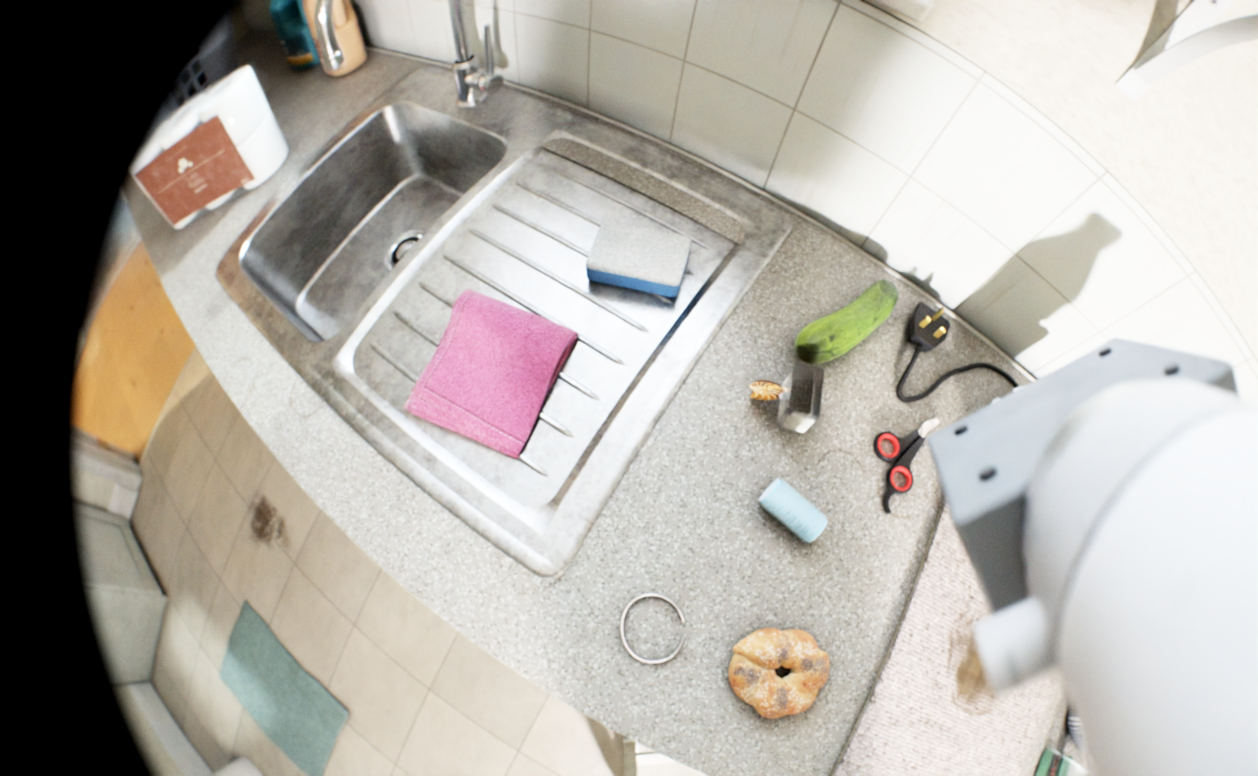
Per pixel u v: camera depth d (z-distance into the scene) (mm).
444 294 457
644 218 540
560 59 496
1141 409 76
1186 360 106
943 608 485
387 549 375
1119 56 231
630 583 430
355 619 1031
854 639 465
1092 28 225
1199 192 279
